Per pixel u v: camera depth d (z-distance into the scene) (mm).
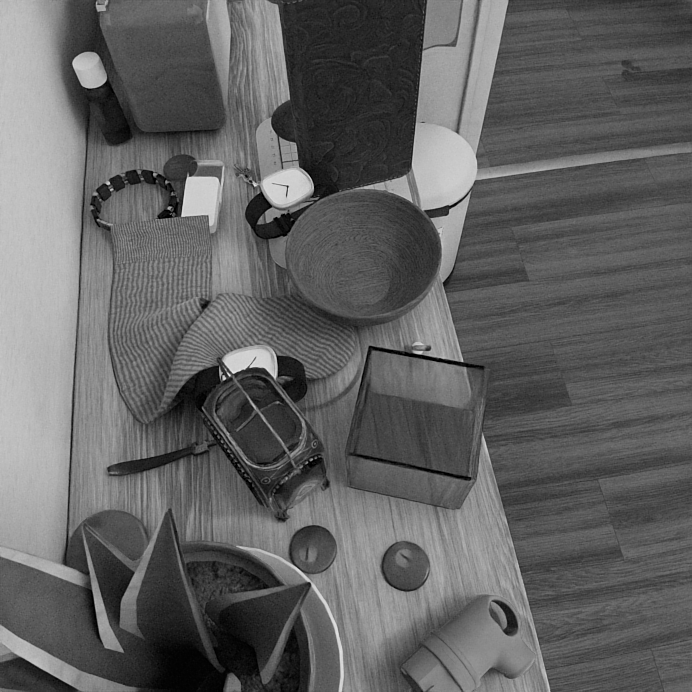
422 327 507
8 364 396
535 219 1768
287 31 422
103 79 556
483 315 1632
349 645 403
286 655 316
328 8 413
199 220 544
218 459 462
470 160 1373
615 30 2127
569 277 1676
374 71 466
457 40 1367
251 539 435
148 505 448
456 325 1622
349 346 496
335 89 471
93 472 461
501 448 1468
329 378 489
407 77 480
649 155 1861
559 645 1275
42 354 449
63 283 507
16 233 434
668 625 1282
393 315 455
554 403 1515
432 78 1448
